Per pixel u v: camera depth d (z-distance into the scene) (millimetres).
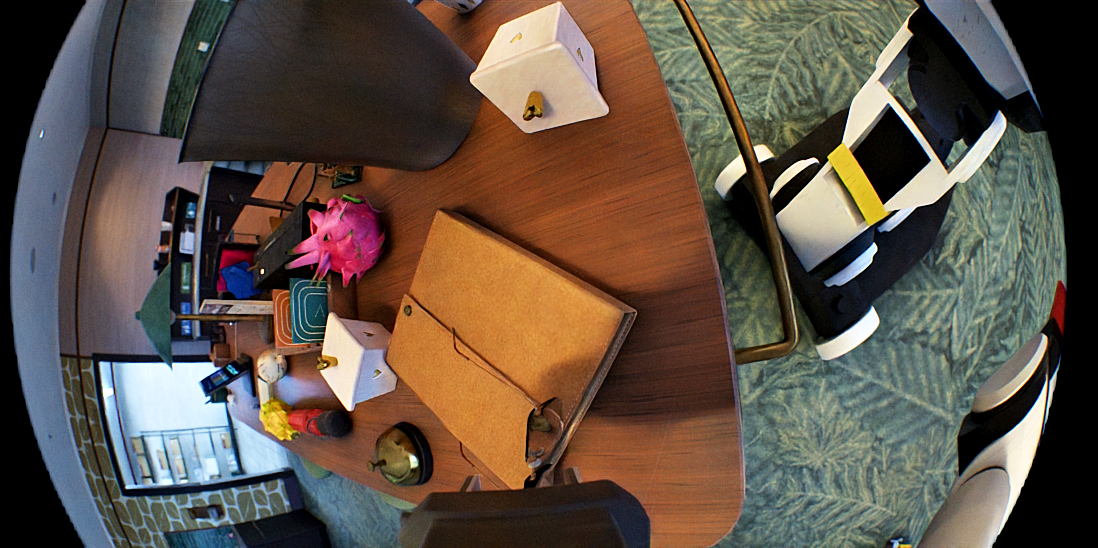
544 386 301
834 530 739
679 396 272
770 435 930
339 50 247
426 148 392
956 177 199
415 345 384
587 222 325
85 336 1329
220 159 250
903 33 198
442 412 358
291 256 490
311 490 2708
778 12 921
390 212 492
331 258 432
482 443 327
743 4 993
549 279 304
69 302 1170
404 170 481
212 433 4256
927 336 660
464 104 386
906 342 706
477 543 120
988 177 476
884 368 744
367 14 253
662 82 291
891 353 735
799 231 472
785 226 499
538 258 335
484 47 414
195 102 175
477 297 346
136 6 756
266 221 863
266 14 179
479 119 407
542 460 291
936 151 448
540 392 302
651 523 271
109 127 1579
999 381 61
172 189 2257
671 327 280
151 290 504
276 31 194
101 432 1228
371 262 469
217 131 212
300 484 2878
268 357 658
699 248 271
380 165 394
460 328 356
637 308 296
